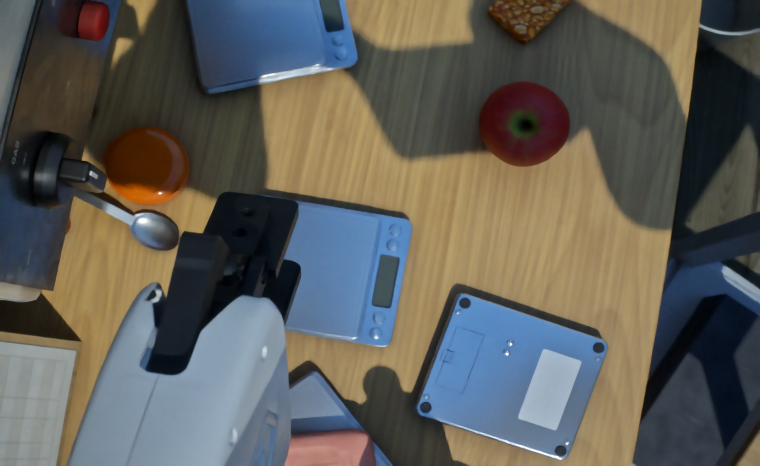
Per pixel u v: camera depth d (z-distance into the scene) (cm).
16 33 46.8
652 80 87.4
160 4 87.0
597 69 87.3
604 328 85.0
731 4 177.6
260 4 85.2
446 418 82.2
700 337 146.3
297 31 85.0
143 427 30.8
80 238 84.6
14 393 76.4
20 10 46.7
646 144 86.8
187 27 86.8
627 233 85.9
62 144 53.0
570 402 82.6
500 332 83.0
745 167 174.8
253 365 33.1
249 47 84.8
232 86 85.0
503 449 83.7
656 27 87.9
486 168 86.2
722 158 174.9
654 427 144.7
